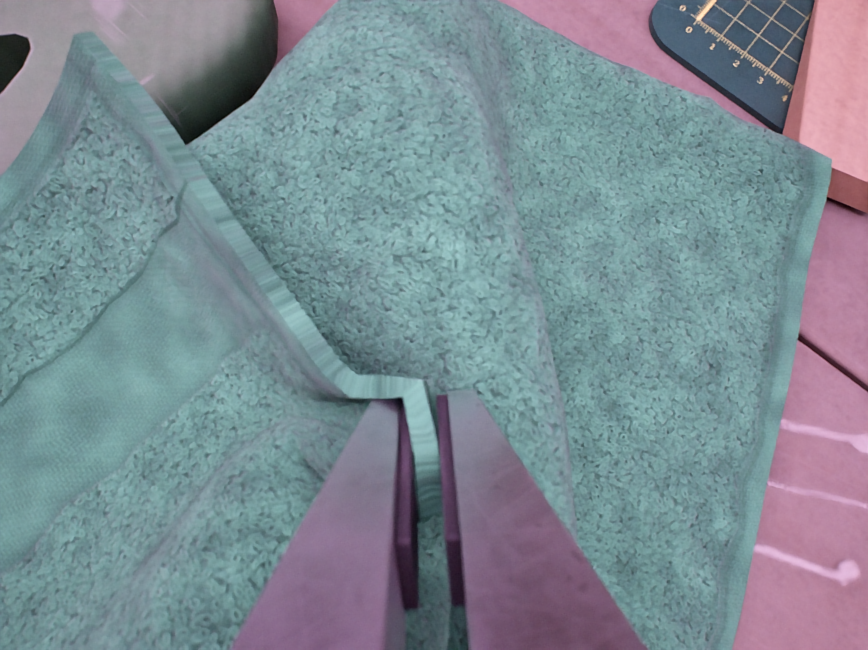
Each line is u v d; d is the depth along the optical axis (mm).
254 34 149
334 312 126
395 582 66
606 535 143
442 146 114
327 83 120
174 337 127
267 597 59
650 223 163
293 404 122
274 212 126
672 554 142
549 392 109
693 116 164
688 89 188
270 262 128
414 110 116
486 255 110
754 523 147
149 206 116
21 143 129
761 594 148
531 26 163
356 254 120
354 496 73
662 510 145
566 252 158
